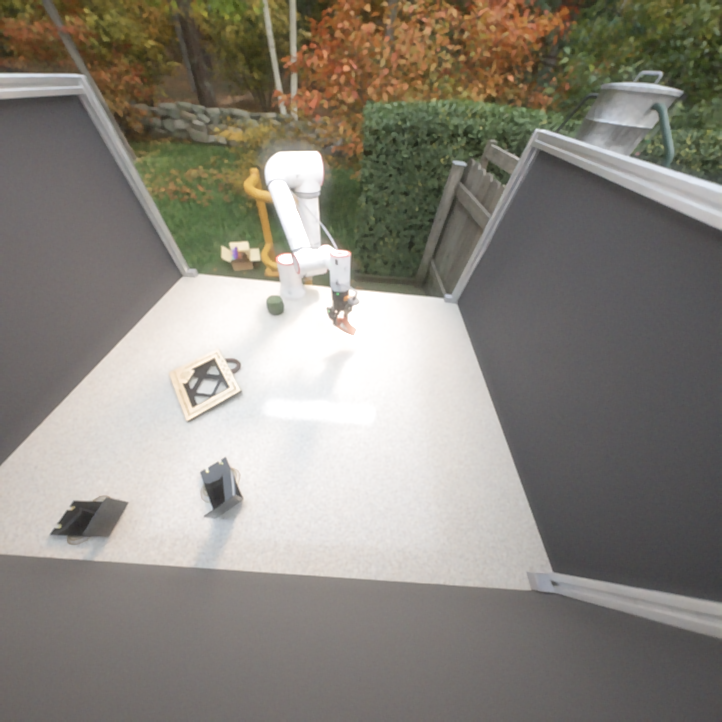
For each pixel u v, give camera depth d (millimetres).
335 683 177
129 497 680
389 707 156
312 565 617
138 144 6153
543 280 774
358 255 2884
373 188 2289
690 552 403
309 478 748
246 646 222
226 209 3999
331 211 4320
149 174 4759
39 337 764
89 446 757
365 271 3095
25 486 677
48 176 749
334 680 181
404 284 2995
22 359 729
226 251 2910
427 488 756
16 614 254
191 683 165
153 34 6806
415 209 2455
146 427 809
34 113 705
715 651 294
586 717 161
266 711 145
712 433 391
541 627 336
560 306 701
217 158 5915
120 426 804
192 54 8425
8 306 689
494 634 297
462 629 306
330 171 6062
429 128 1946
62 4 5450
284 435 828
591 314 608
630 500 491
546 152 814
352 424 874
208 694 156
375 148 2075
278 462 771
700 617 367
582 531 580
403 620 323
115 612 279
